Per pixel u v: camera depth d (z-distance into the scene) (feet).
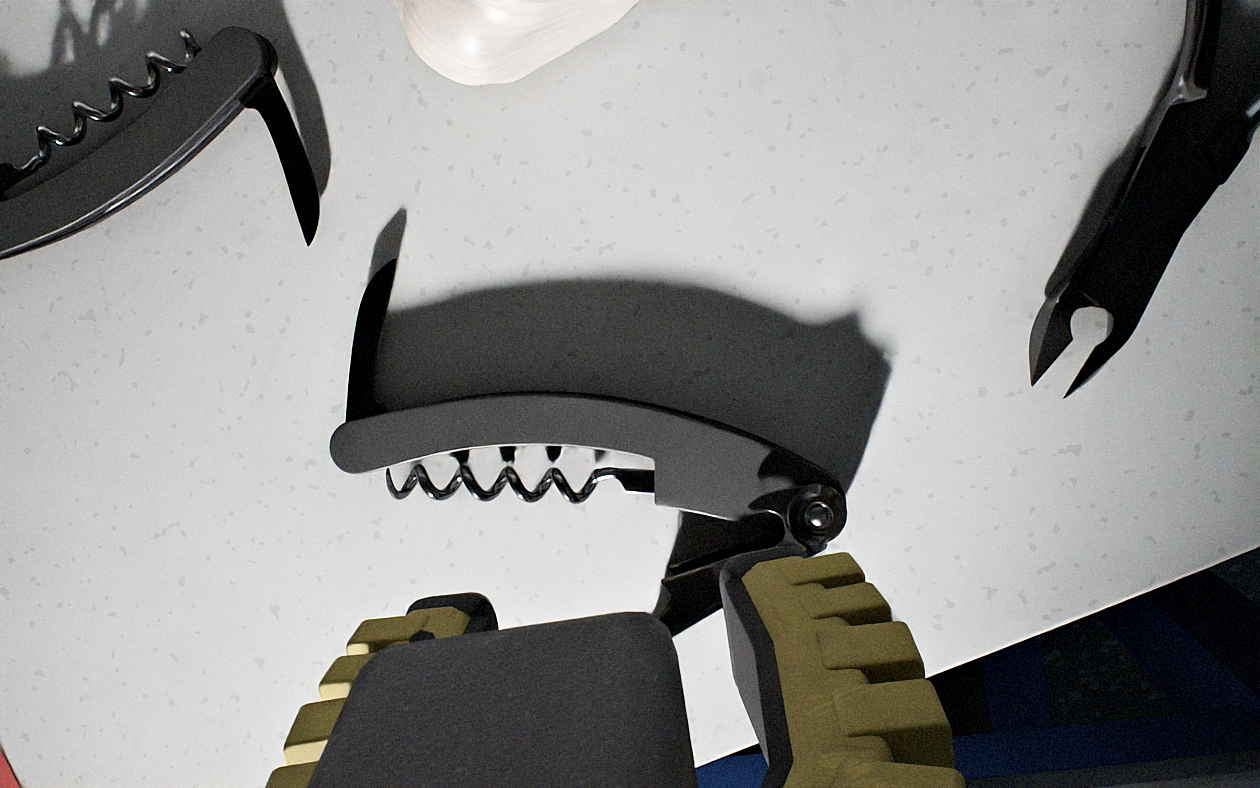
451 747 0.220
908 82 0.761
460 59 0.662
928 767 0.375
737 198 0.783
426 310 0.821
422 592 0.843
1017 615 0.786
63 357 0.863
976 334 0.771
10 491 0.880
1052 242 0.759
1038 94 0.751
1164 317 0.754
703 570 0.766
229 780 0.878
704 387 0.799
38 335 0.864
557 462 0.819
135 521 0.868
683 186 0.788
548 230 0.803
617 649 0.247
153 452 0.860
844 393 0.787
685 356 0.799
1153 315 0.755
